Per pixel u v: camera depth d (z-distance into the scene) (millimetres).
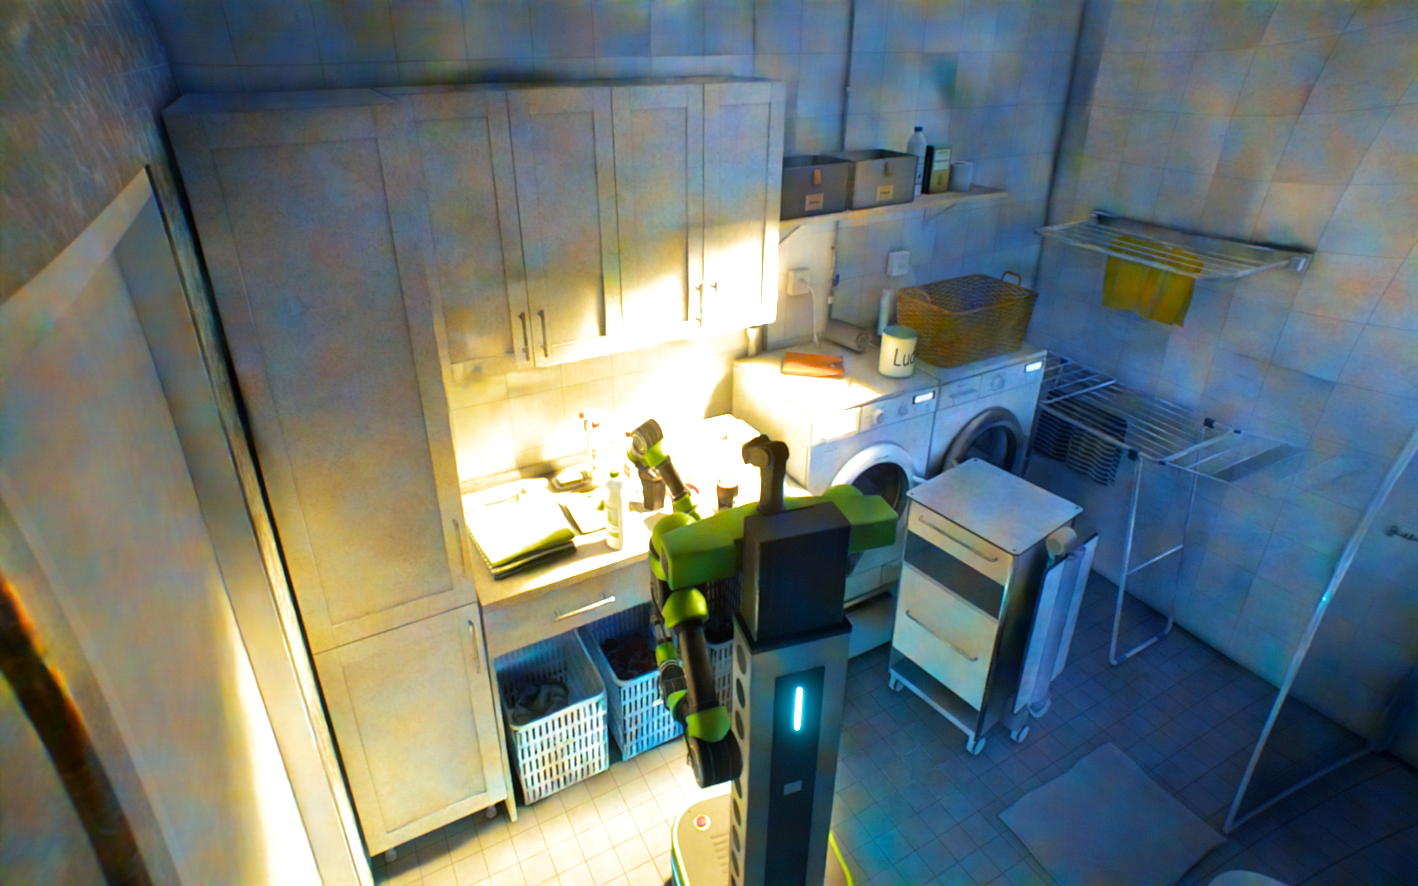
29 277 649
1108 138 3284
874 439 2771
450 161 1959
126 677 900
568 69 2326
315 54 1997
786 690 1688
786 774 1804
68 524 836
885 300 3171
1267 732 2343
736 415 3072
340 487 1861
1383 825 2658
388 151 1634
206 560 1444
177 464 1376
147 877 490
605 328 2349
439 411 1903
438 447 1937
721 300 2522
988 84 3162
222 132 1478
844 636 1678
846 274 3167
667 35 2435
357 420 1821
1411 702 2786
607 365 2768
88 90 1025
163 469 1267
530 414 2691
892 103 2960
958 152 3219
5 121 728
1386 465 2681
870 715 2989
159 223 1287
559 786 2706
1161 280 2971
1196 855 2472
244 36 1913
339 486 1859
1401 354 2598
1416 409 2601
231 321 1606
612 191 2191
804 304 3116
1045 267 3704
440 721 2268
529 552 2294
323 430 1791
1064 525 2601
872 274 3237
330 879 1974
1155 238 3165
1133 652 3260
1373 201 2586
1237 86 2823
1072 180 3481
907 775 2748
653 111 2172
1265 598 3076
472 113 1936
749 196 2428
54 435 857
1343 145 2620
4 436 759
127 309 1270
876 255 3208
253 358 1654
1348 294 2664
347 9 1995
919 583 2798
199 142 1467
